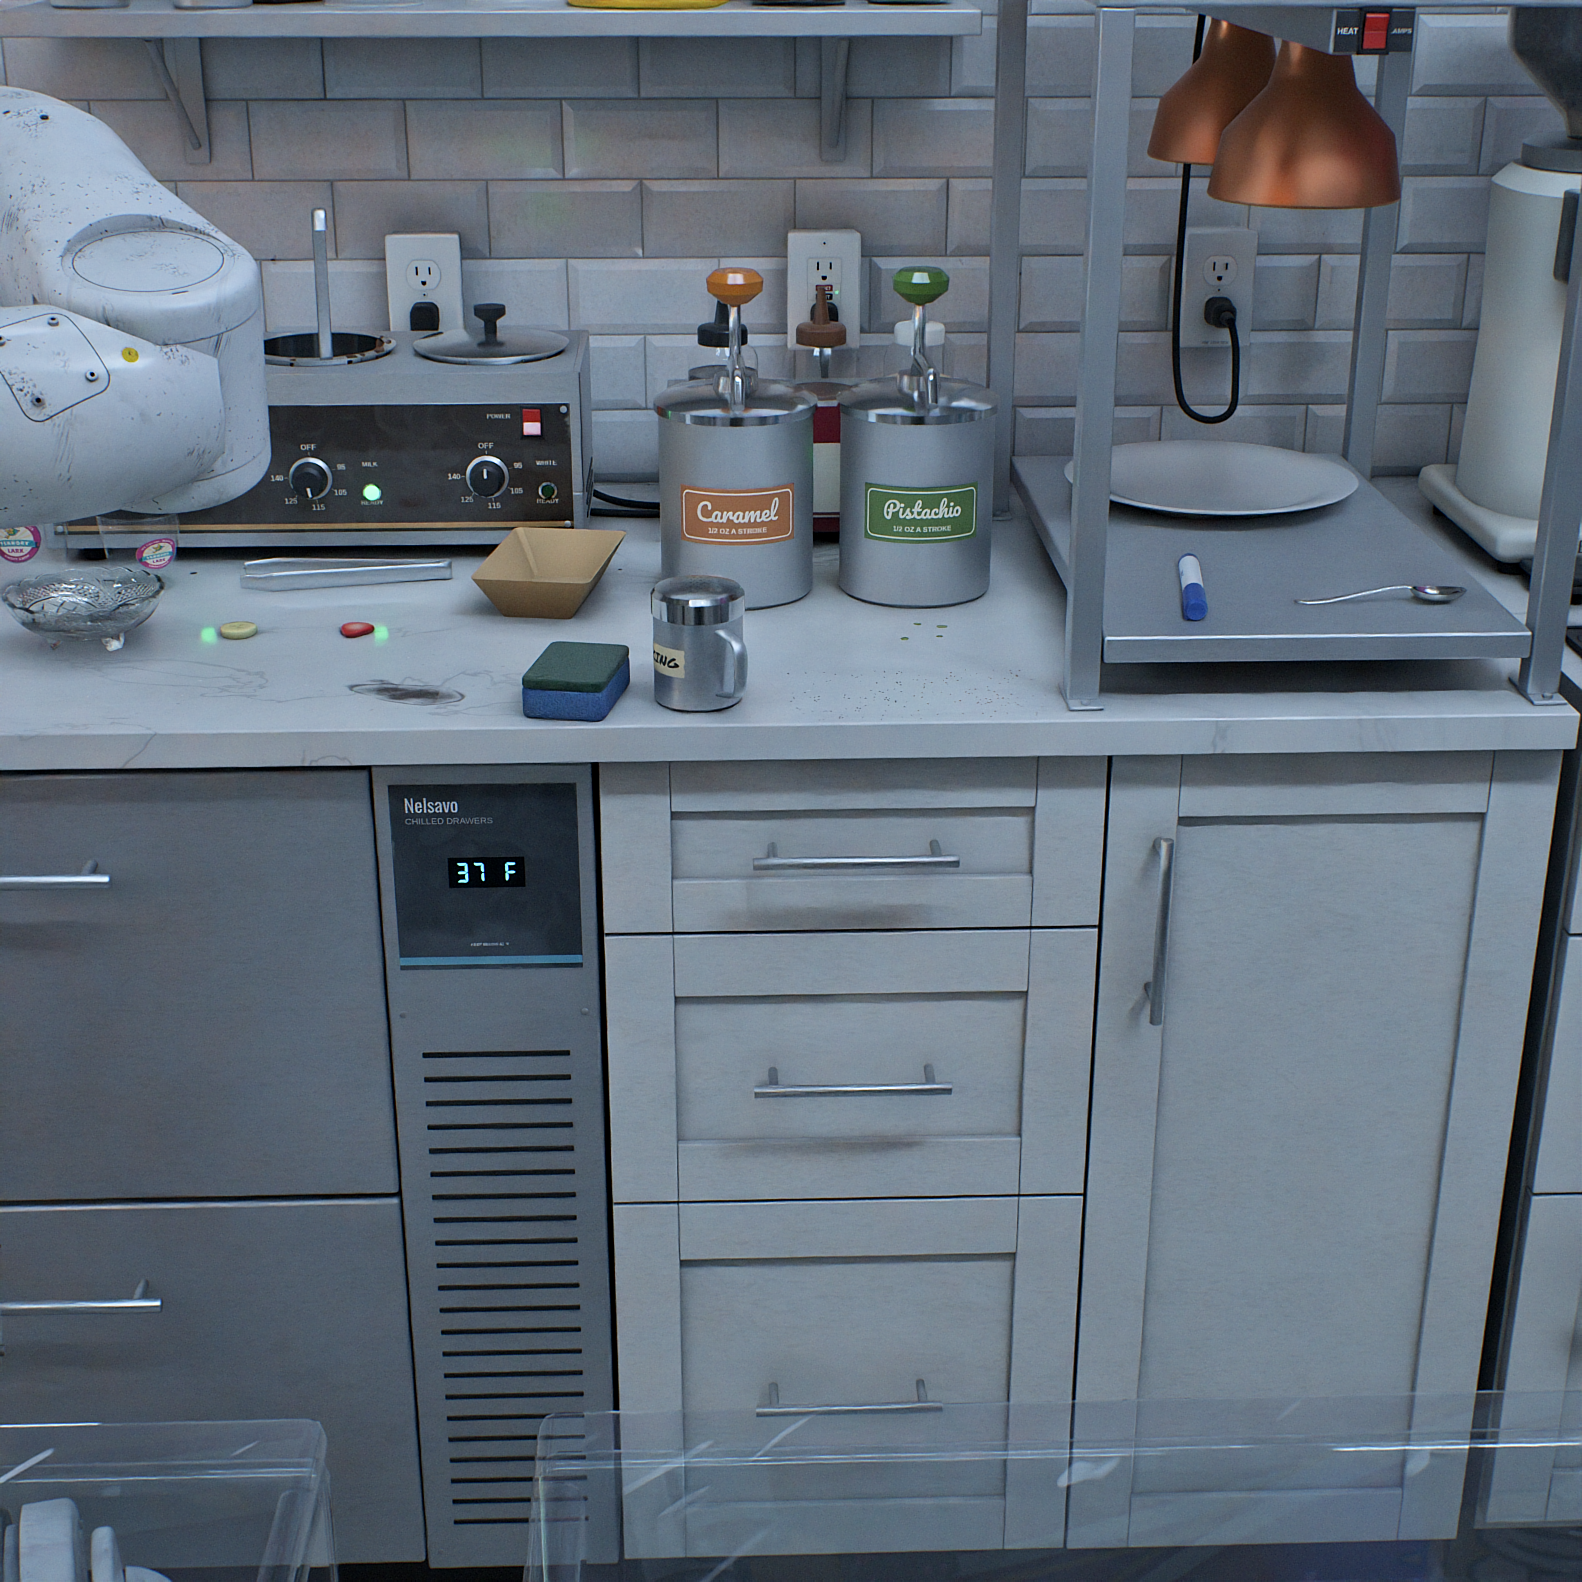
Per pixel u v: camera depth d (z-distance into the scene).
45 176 1.050
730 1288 1.973
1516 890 1.852
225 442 1.032
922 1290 1.981
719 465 1.964
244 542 2.139
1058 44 2.274
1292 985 1.884
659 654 1.771
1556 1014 1.899
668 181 2.312
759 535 1.989
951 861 1.780
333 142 2.283
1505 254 2.096
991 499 2.032
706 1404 2.017
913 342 1.997
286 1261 1.938
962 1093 1.910
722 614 1.747
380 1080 1.877
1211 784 1.807
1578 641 1.914
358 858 1.803
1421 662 1.886
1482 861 1.841
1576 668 1.873
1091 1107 1.915
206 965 1.832
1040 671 1.865
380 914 1.832
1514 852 1.839
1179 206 2.338
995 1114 1.918
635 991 1.856
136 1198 1.923
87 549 2.156
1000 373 2.252
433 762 1.753
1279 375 2.407
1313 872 1.846
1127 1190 1.944
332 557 2.167
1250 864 1.841
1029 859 1.832
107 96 2.261
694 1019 1.874
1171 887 1.839
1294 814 1.819
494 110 2.277
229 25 2.025
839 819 1.813
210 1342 1.965
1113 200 1.650
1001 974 1.862
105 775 1.770
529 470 2.122
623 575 2.113
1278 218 2.346
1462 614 1.826
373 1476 2.024
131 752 1.740
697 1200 1.932
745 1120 1.911
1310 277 2.371
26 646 1.922
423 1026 1.861
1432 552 1.989
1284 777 1.807
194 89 2.253
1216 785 1.807
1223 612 1.830
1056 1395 2.020
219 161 2.285
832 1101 1.908
